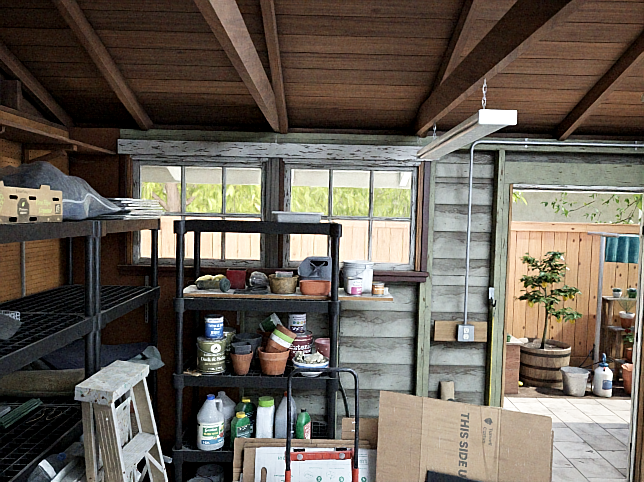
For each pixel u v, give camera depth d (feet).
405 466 8.950
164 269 11.141
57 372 8.490
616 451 13.957
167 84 9.903
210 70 9.434
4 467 6.222
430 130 11.442
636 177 11.195
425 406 8.841
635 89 9.739
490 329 11.456
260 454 9.625
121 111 10.923
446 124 11.169
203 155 11.047
